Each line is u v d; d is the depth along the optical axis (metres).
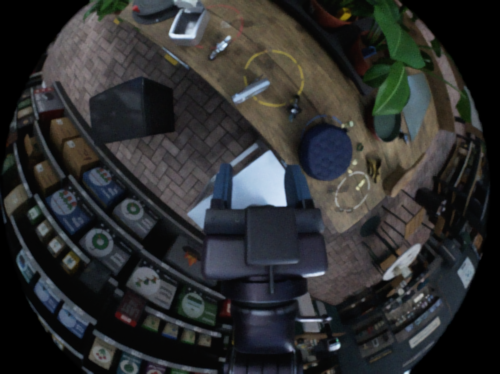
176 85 0.965
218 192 0.125
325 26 0.215
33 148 0.390
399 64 0.101
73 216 0.634
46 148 0.509
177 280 1.085
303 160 0.385
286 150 0.435
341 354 1.957
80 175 0.892
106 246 0.772
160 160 1.254
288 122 0.397
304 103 0.370
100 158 1.072
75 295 0.467
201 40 0.285
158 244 1.504
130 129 0.732
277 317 0.068
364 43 0.191
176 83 0.956
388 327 1.630
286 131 0.409
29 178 0.412
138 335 0.657
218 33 0.277
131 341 0.571
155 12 0.192
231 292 0.079
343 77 0.320
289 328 0.066
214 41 0.289
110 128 0.716
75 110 0.888
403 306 1.706
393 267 0.944
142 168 1.286
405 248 1.986
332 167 0.373
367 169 0.451
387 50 0.177
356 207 0.526
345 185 0.483
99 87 0.865
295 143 0.424
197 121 1.109
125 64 0.810
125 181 1.188
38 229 0.322
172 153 1.227
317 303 2.284
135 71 0.861
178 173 1.314
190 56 0.307
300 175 0.135
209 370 0.563
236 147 1.208
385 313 1.997
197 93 1.005
